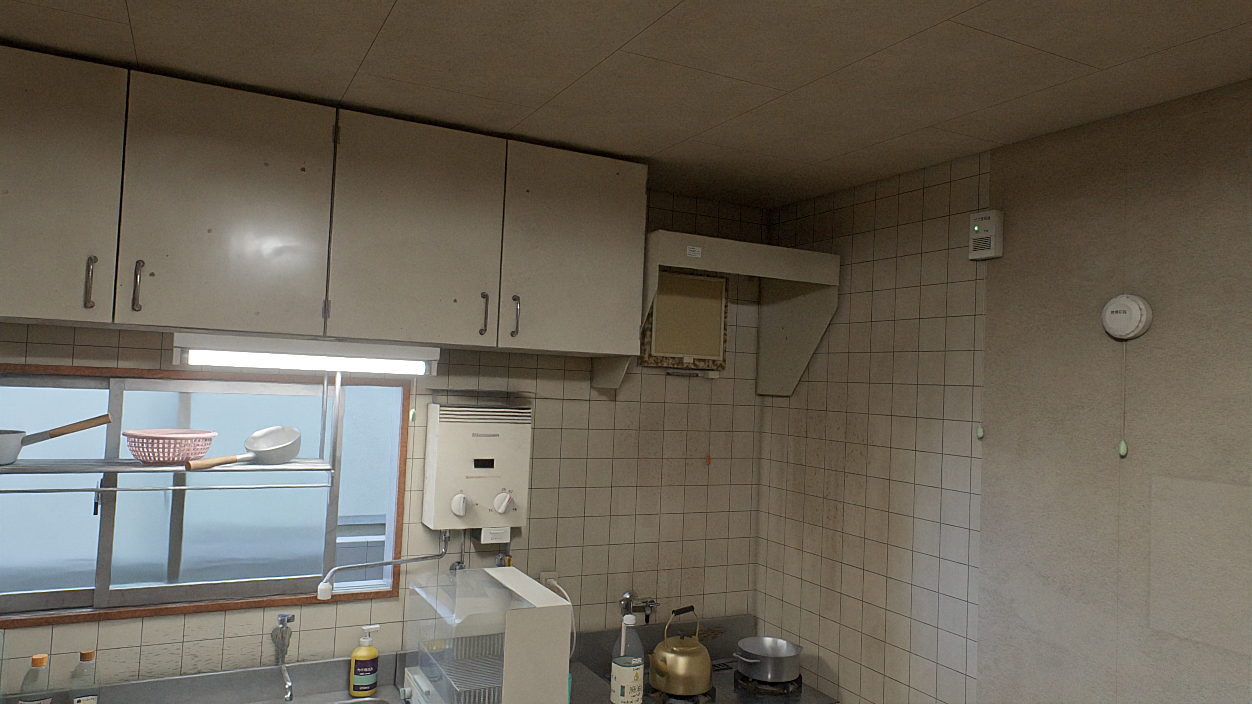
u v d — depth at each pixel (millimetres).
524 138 2423
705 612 3063
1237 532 1741
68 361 2185
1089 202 2067
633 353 2533
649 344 2923
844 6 1511
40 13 1712
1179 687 1824
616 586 2899
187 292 1989
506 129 2344
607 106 2110
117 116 1931
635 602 2858
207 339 2000
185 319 1986
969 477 2333
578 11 1578
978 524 2299
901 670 2513
